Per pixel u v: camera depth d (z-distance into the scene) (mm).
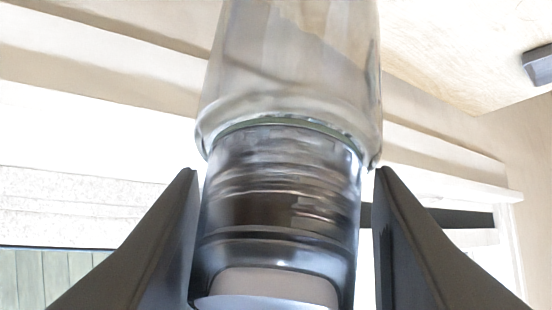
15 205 438
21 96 336
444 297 59
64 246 474
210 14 584
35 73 380
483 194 1007
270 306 77
